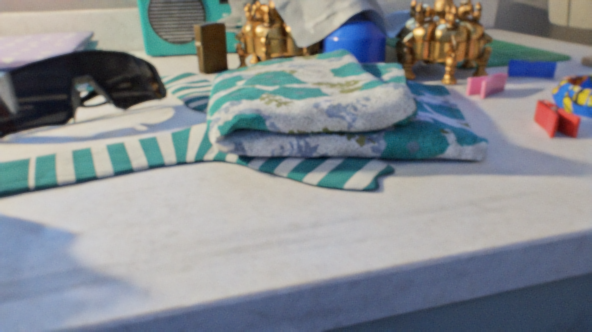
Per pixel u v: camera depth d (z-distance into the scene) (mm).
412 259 193
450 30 447
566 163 280
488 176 265
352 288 186
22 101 330
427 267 192
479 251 198
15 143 331
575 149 300
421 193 247
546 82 464
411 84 430
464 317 238
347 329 218
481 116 367
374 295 191
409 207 233
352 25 461
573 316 262
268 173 275
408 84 425
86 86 466
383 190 251
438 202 238
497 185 254
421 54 468
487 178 263
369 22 467
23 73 334
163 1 598
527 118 360
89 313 166
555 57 568
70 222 226
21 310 168
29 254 201
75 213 234
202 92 432
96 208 239
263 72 384
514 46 645
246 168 282
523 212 227
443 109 368
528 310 249
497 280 207
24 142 332
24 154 311
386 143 274
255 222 223
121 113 394
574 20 691
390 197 244
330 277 183
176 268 190
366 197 244
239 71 419
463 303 233
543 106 338
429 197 243
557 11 719
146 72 392
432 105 370
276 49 508
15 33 636
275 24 504
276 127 273
